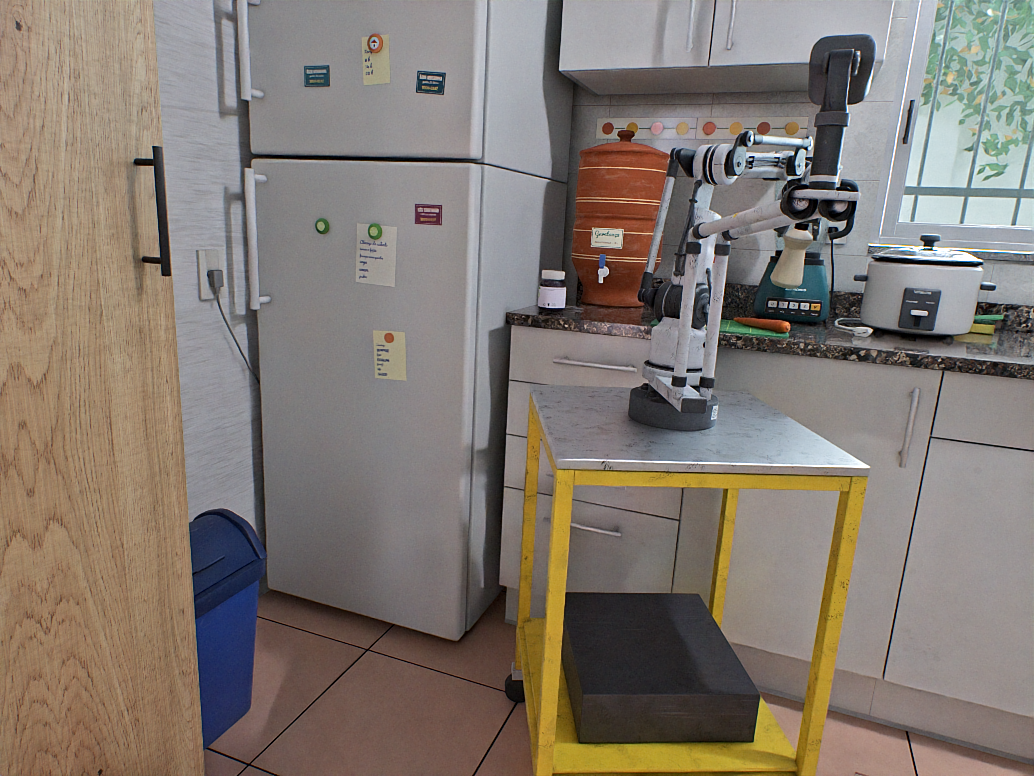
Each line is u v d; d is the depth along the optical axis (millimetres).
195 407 1718
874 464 1472
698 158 1195
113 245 905
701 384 1062
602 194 1806
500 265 1730
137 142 919
